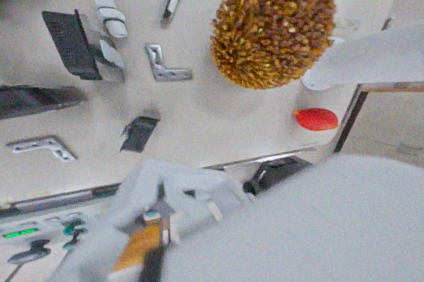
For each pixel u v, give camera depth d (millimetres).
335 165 53
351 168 50
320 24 134
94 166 257
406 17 1231
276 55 140
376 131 1416
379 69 198
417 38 161
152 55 202
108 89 209
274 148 379
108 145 247
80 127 221
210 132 296
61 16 107
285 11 119
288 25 127
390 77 199
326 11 130
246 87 194
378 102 1361
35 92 130
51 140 214
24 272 1309
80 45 117
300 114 321
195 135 289
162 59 208
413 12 1229
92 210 291
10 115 131
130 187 60
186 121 269
